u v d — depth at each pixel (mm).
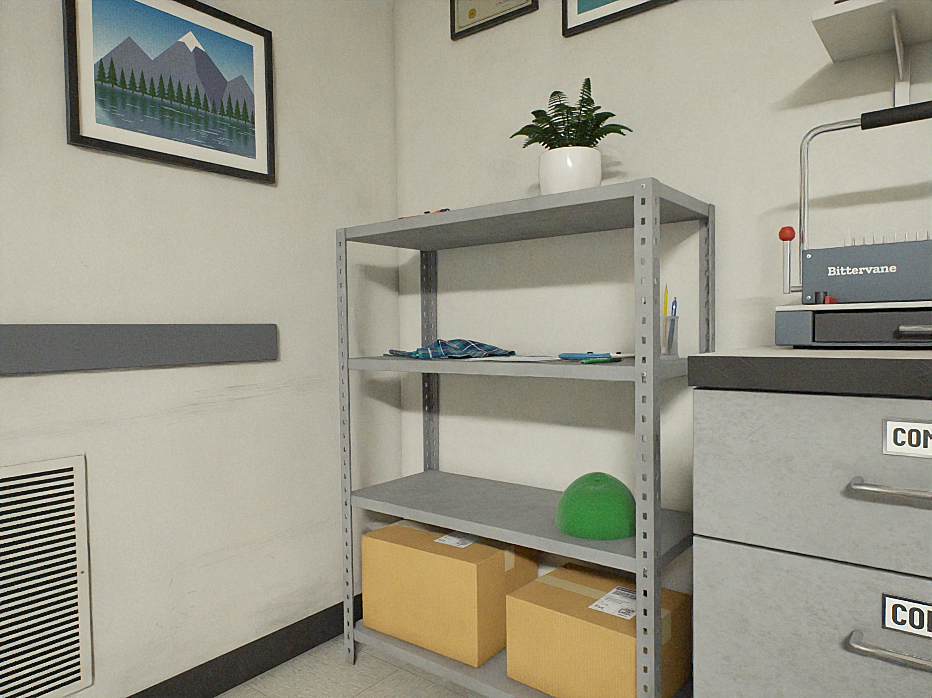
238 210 1687
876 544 699
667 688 1420
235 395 1685
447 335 2038
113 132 1429
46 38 1334
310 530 1882
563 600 1493
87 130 1387
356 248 2012
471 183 1957
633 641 1311
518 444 1884
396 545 1723
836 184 1357
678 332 1578
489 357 1647
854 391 697
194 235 1592
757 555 776
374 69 2065
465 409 2003
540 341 1825
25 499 1312
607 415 1704
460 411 2016
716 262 1515
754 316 1467
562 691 1431
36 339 1309
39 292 1329
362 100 2026
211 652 1639
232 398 1679
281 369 1797
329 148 1924
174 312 1554
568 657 1418
